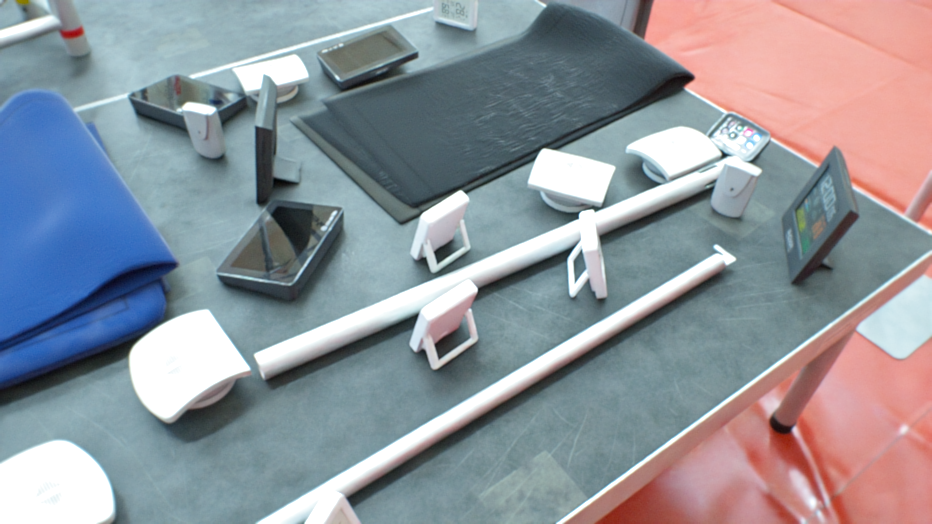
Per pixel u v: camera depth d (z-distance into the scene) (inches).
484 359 38.78
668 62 59.23
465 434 35.37
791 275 43.71
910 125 100.36
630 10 87.65
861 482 60.09
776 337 40.45
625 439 35.40
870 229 47.48
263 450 34.44
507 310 41.41
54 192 44.21
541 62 61.77
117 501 32.37
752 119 100.42
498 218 47.31
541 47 63.54
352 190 49.04
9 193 45.35
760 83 107.72
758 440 62.78
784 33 119.96
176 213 46.83
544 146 53.06
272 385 37.18
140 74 59.43
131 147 51.98
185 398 34.20
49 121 49.32
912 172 92.27
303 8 69.13
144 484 33.01
